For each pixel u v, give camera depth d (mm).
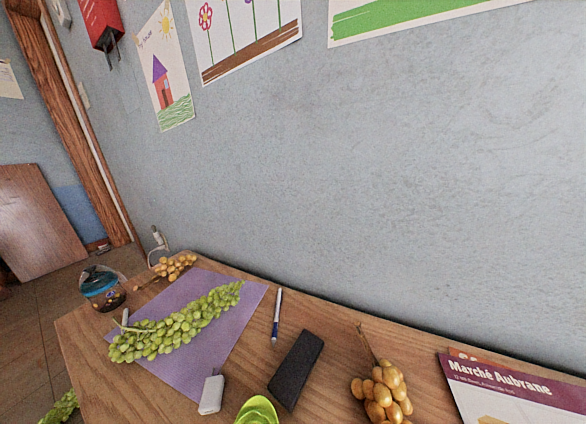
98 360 271
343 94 249
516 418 172
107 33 434
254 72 301
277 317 339
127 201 902
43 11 620
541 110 162
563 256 190
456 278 261
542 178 178
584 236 175
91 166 1341
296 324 330
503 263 224
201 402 206
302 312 356
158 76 427
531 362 245
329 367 254
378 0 191
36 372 566
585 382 193
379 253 311
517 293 226
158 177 617
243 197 429
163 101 452
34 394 503
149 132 542
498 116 180
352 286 367
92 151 1314
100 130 758
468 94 186
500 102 175
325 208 332
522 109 168
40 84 1055
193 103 400
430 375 229
